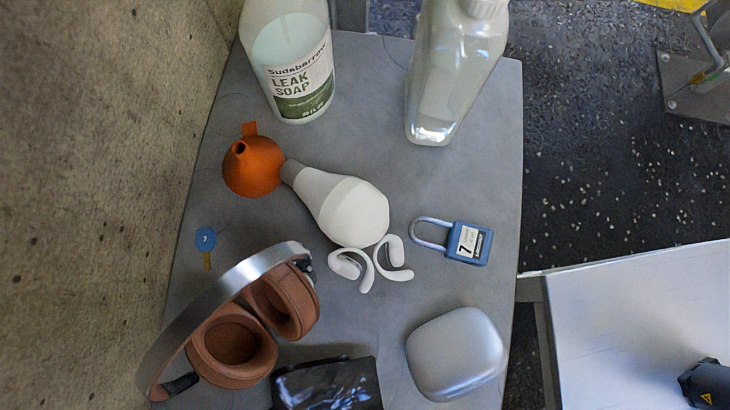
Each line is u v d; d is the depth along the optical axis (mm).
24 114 175
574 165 1367
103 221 258
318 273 384
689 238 1318
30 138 181
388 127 421
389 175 409
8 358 183
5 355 181
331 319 374
